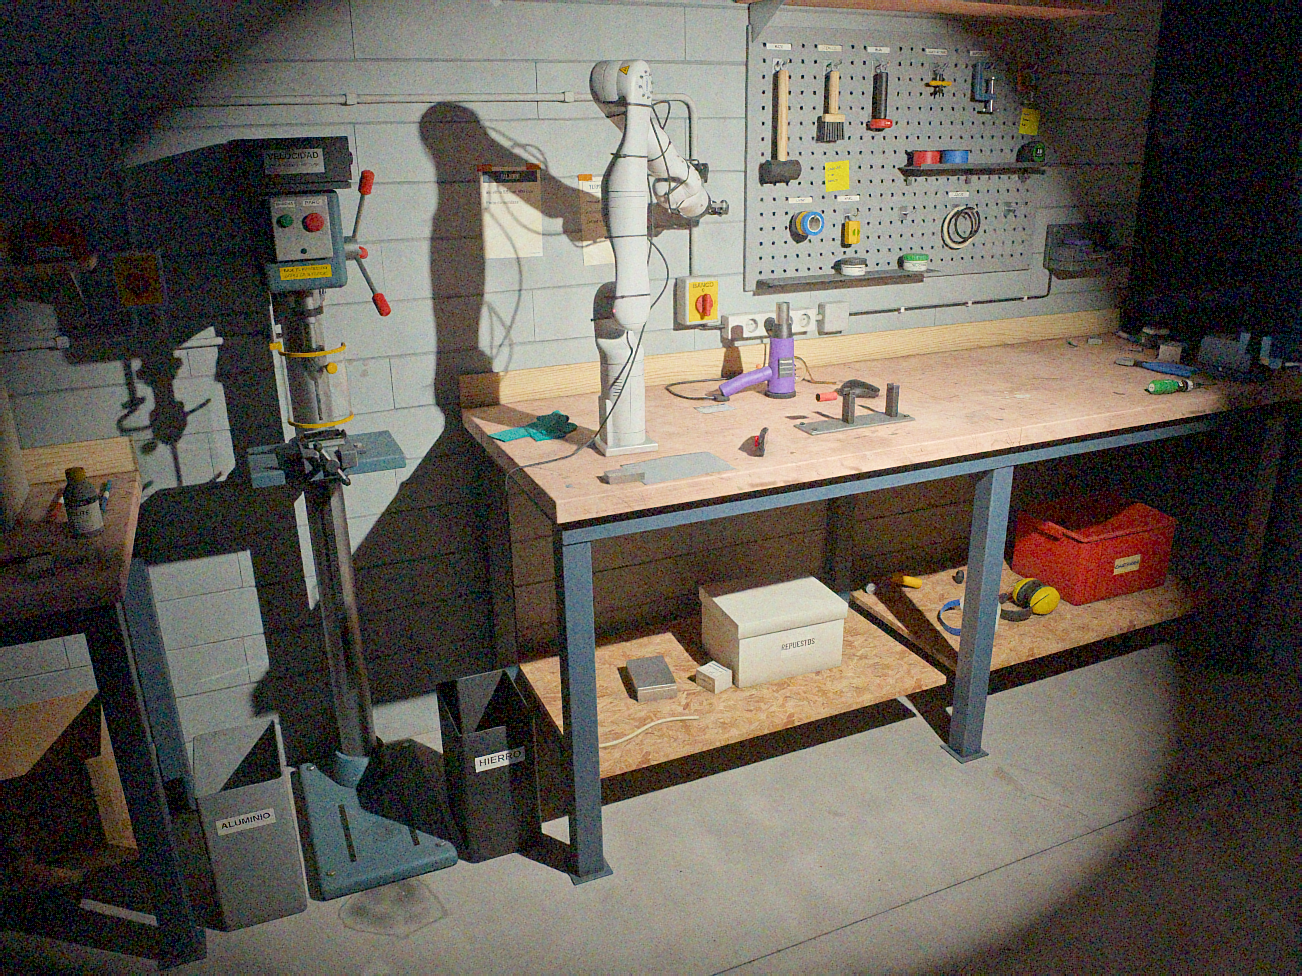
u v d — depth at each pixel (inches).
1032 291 121.40
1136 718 106.63
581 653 78.04
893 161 107.17
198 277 83.97
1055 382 102.80
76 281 76.15
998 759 100.28
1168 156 199.47
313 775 96.91
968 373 107.05
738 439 85.10
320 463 76.07
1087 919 79.25
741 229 103.12
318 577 89.13
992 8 100.06
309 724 100.71
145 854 72.74
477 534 101.79
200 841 89.98
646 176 75.72
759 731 92.80
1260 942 76.15
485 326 95.43
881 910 80.93
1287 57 173.37
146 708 93.45
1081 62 113.92
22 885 73.27
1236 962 74.37
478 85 88.33
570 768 81.98
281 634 96.62
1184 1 190.18
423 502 98.36
